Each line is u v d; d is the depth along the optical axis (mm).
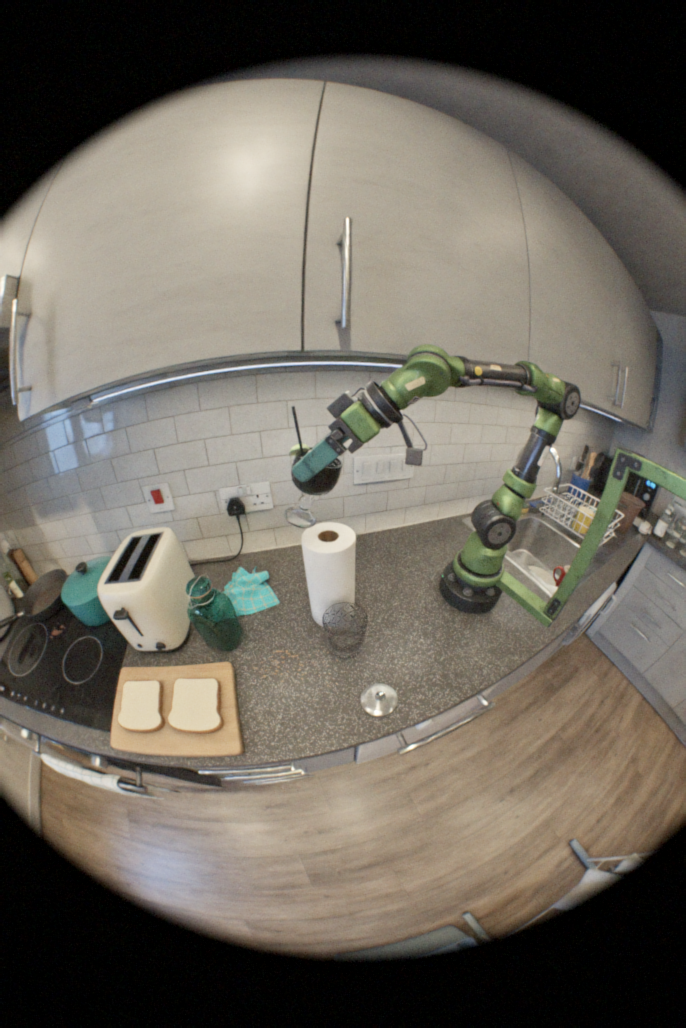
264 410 601
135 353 215
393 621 557
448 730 451
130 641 374
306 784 671
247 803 533
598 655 1071
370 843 408
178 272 183
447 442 827
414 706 371
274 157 109
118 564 404
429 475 865
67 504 470
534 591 608
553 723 789
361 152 128
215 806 474
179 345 236
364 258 249
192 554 708
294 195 166
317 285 256
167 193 94
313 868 274
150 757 205
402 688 407
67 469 435
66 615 397
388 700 379
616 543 772
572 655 1141
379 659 468
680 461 780
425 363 272
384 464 778
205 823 373
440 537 862
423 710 362
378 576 694
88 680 277
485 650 467
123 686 289
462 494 962
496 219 233
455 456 865
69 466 435
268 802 560
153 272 167
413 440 782
